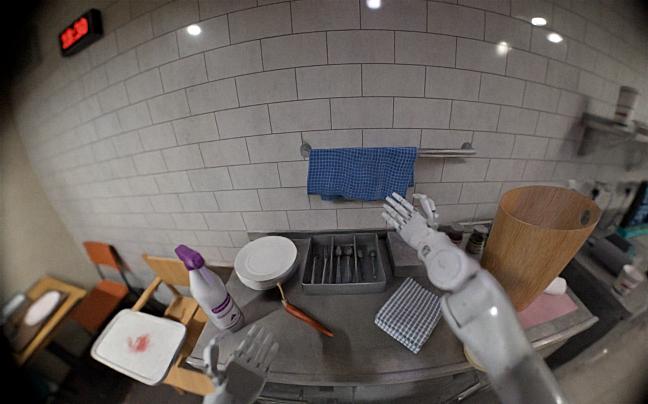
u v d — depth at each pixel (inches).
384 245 32.35
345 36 20.37
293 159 27.91
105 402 24.19
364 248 31.75
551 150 26.27
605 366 25.92
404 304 19.85
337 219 32.83
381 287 23.52
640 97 18.97
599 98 20.89
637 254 16.74
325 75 22.63
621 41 15.26
